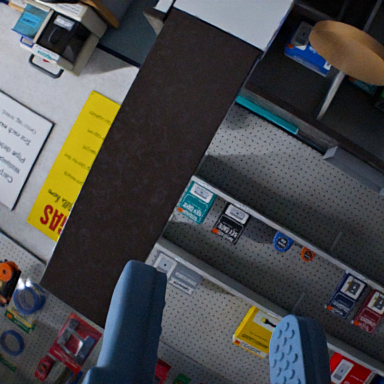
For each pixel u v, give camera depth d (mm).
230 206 1747
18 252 2020
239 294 1703
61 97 1986
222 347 1890
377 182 1500
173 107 1225
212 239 1883
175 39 1197
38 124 1994
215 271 1829
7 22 2025
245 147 1853
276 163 1836
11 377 2058
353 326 1804
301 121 1503
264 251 1853
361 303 1797
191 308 1905
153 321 96
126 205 1294
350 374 1674
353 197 1793
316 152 1811
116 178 1289
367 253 1789
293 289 1839
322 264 1819
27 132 2003
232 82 1182
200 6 1175
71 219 1339
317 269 1823
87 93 1967
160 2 1191
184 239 1900
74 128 1976
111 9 1787
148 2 1915
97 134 1960
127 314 94
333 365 1704
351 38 1137
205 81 1197
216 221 1755
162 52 1209
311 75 1788
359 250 1794
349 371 1675
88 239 1336
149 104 1238
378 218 1779
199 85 1202
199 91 1204
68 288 1377
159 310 99
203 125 1215
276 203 1841
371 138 1759
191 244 1897
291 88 1802
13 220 2040
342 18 1195
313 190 1817
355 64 1305
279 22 1145
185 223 1898
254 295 1790
